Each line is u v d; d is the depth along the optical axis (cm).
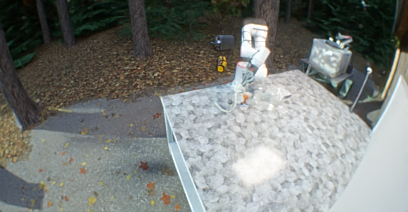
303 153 74.8
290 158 74.1
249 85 140.1
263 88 135.4
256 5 266.0
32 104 214.8
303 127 92.0
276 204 54.2
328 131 84.2
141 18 362.1
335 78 206.3
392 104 38.4
